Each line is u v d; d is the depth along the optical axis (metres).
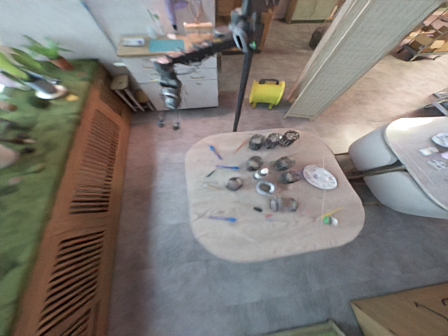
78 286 1.008
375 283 1.232
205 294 1.170
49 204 0.845
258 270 1.250
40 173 0.917
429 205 0.872
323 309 1.148
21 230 0.775
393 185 1.011
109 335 1.053
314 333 1.033
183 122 1.964
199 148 0.939
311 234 0.730
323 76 1.352
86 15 1.180
